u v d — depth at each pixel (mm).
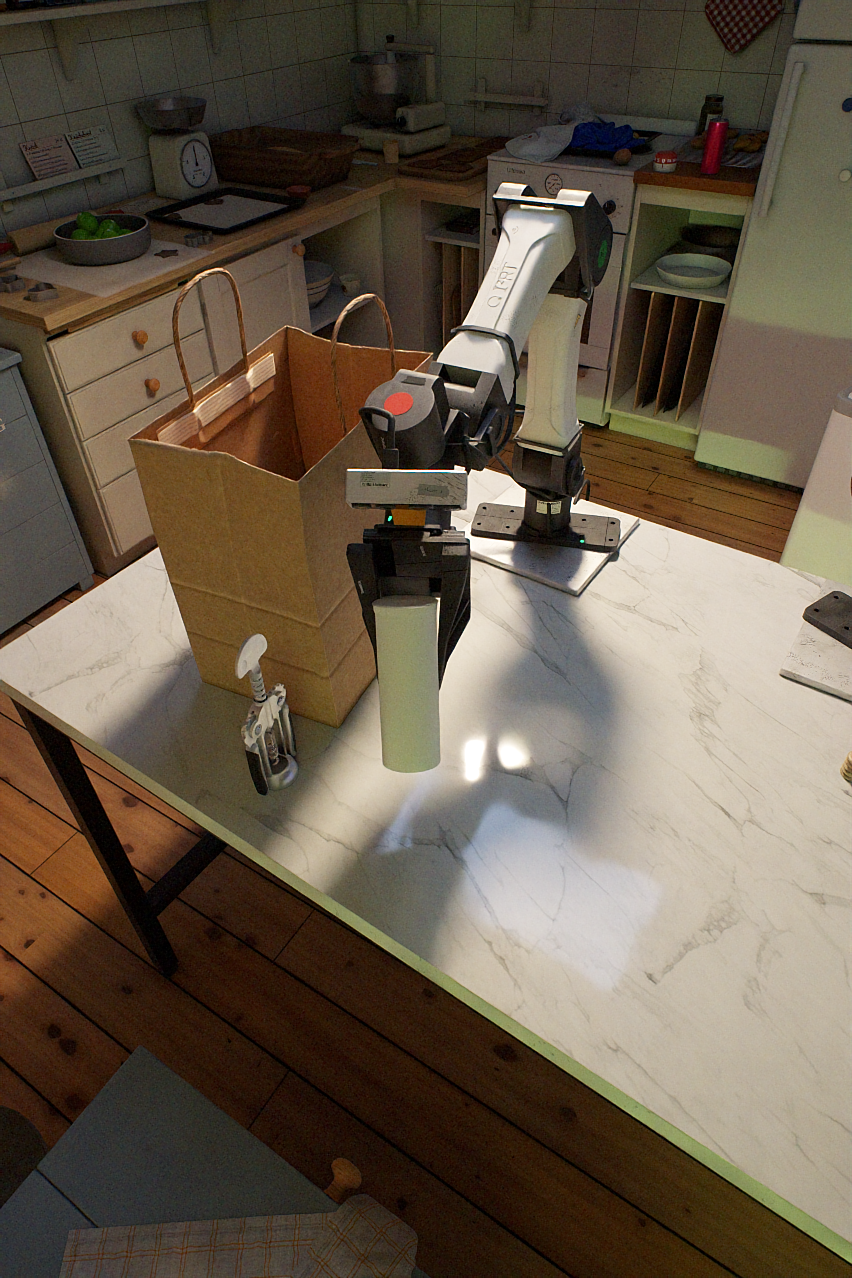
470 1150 1261
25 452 2020
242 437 873
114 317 1996
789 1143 562
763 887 708
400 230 2905
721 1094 586
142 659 946
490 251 2743
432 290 3057
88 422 2035
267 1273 741
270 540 718
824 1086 588
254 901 1590
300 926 1548
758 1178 547
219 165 2641
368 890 715
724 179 2237
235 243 2188
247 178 2622
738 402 2531
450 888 715
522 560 1056
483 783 800
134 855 1675
